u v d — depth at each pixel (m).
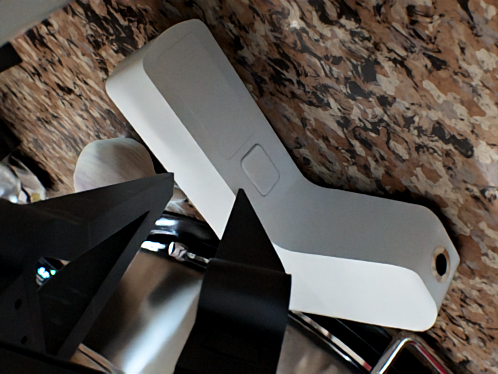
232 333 0.097
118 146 0.271
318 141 0.202
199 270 0.316
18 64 0.316
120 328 0.293
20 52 0.303
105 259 0.148
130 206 0.146
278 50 0.180
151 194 0.159
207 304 0.098
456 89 0.150
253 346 0.095
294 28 0.169
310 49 0.171
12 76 0.335
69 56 0.271
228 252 0.122
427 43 0.144
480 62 0.139
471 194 0.175
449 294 0.224
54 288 0.142
